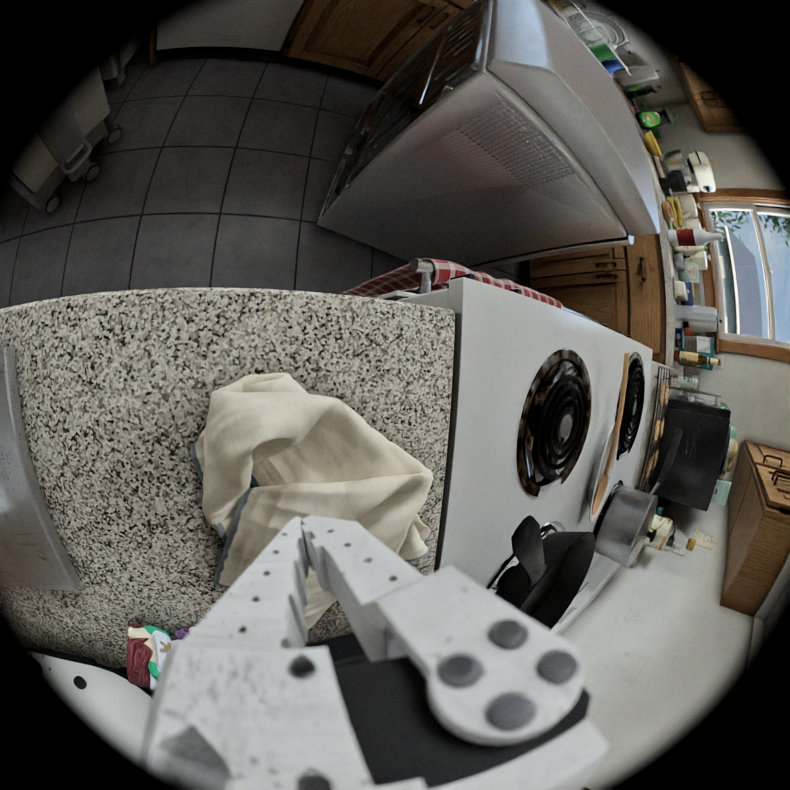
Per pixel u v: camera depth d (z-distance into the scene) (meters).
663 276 0.869
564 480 0.396
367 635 0.053
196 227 0.796
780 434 0.609
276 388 0.167
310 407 0.162
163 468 0.151
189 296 0.146
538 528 0.258
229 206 0.837
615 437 0.436
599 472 0.432
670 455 0.520
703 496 0.653
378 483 0.200
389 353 0.220
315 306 0.187
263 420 0.137
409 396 0.234
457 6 0.383
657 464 0.842
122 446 0.135
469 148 0.472
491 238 0.833
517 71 0.248
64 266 0.543
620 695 0.260
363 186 0.697
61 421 0.109
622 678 0.300
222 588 0.176
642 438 0.668
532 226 0.695
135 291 0.129
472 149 0.473
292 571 0.067
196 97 0.610
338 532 0.084
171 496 0.155
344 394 0.207
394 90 0.664
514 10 0.215
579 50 0.292
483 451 0.288
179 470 0.156
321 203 1.005
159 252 0.747
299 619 0.059
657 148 0.681
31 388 0.093
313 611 0.196
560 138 0.370
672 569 0.574
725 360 0.943
